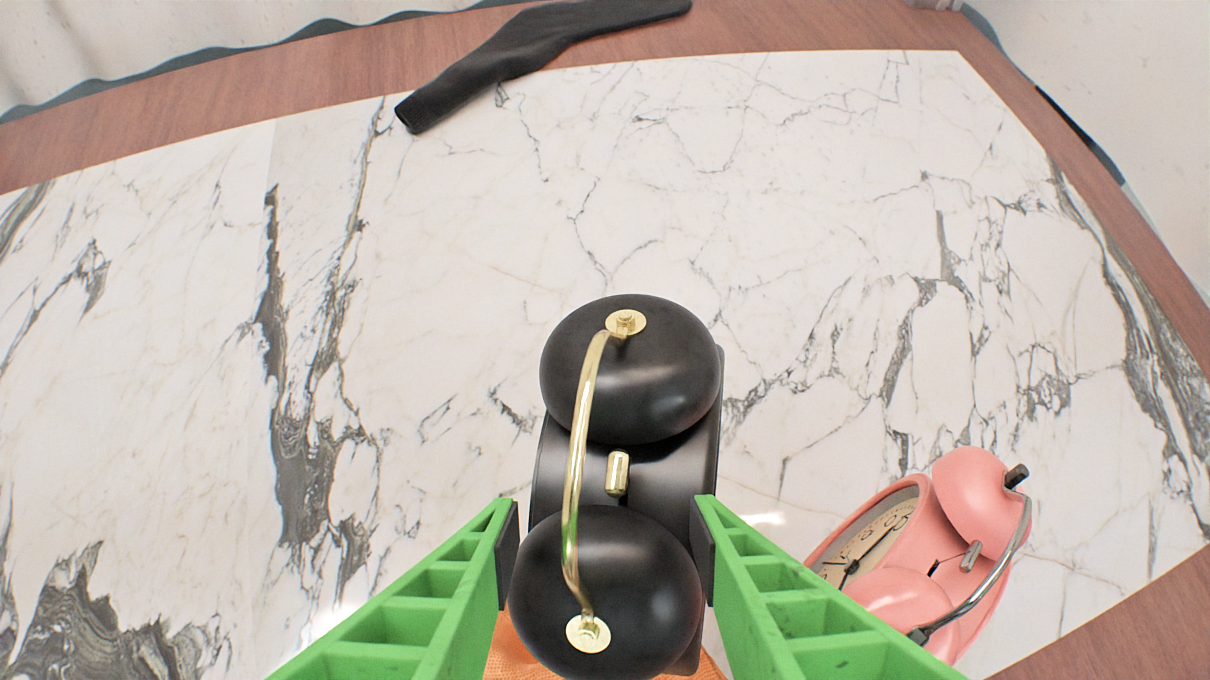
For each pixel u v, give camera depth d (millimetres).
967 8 942
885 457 365
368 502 330
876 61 594
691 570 134
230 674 273
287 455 340
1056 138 563
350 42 557
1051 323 431
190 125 487
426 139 482
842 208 472
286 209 437
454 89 484
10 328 365
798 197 474
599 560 126
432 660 68
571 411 143
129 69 523
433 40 561
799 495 350
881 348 406
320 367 371
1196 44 427
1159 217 504
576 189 461
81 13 453
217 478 328
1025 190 510
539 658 134
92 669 261
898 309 425
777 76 560
